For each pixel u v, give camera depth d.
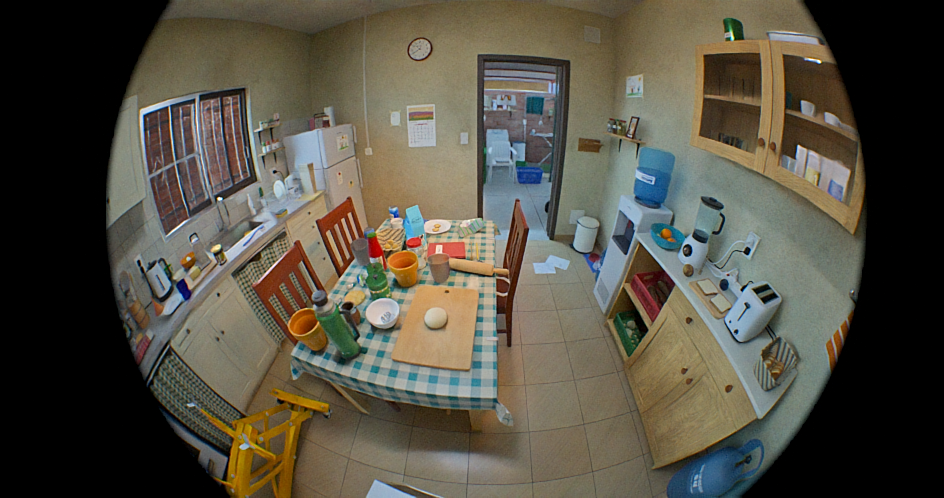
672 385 0.694
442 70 2.058
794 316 0.277
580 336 1.558
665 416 0.641
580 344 1.490
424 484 0.603
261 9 0.768
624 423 0.861
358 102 2.172
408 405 1.061
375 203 2.686
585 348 1.451
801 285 0.281
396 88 2.126
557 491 0.554
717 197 0.920
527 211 3.606
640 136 1.731
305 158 1.809
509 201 3.959
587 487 0.537
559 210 2.684
